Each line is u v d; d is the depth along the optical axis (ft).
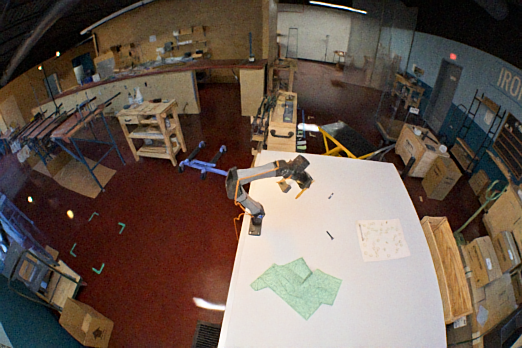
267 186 4.535
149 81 11.716
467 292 2.107
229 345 2.118
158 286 4.877
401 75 16.140
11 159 10.508
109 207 6.984
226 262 5.683
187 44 15.971
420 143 7.522
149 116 7.655
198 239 6.246
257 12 13.219
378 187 4.487
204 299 4.752
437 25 9.313
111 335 3.296
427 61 12.625
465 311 1.862
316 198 4.265
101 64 16.692
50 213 6.224
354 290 2.710
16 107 11.659
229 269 5.512
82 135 12.177
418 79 14.866
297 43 28.011
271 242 3.491
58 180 8.060
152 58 17.189
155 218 6.774
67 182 7.851
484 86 6.087
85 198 7.238
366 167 5.059
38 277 2.478
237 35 15.004
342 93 17.171
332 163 5.162
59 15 4.565
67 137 5.296
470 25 5.282
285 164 2.827
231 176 2.978
